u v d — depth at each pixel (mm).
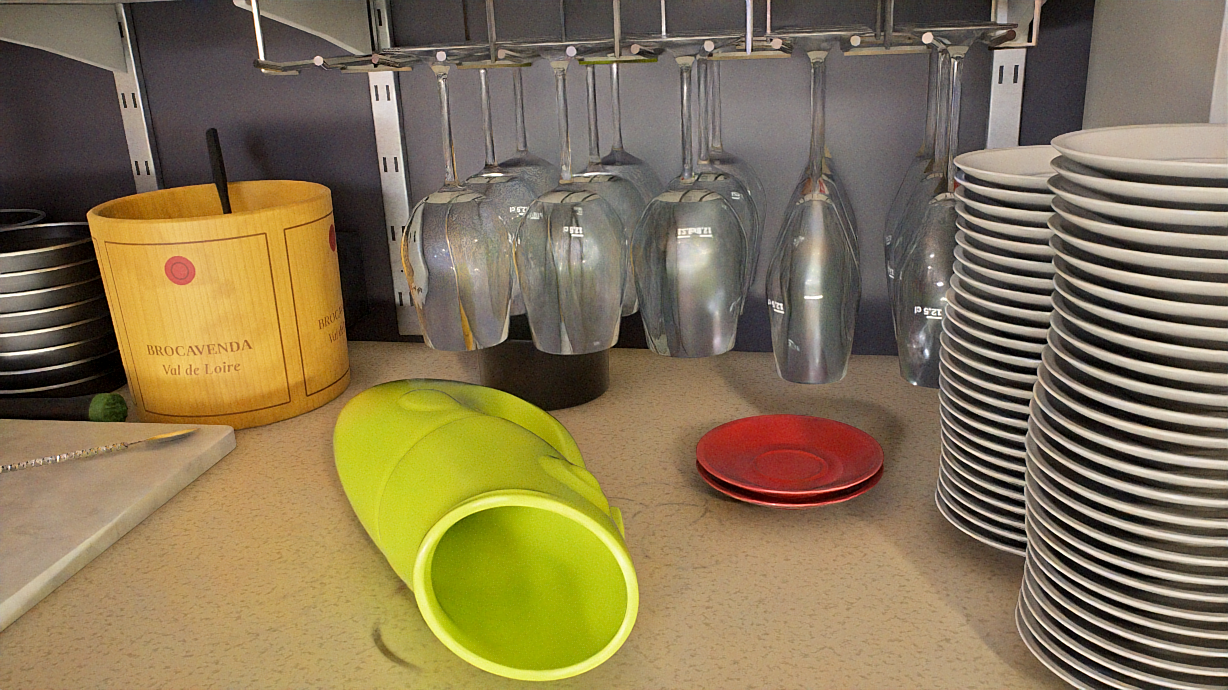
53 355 826
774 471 632
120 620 531
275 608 536
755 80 828
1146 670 411
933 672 461
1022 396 501
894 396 788
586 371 789
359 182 932
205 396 765
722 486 612
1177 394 361
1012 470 544
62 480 668
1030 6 675
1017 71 774
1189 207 351
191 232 722
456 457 476
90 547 591
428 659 487
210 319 745
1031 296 483
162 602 546
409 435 511
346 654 494
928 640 485
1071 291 404
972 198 526
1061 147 384
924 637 487
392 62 629
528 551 536
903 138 818
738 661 475
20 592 537
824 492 582
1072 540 406
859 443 648
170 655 499
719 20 819
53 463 690
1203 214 339
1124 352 410
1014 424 506
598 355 797
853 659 473
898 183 831
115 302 763
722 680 462
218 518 638
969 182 508
